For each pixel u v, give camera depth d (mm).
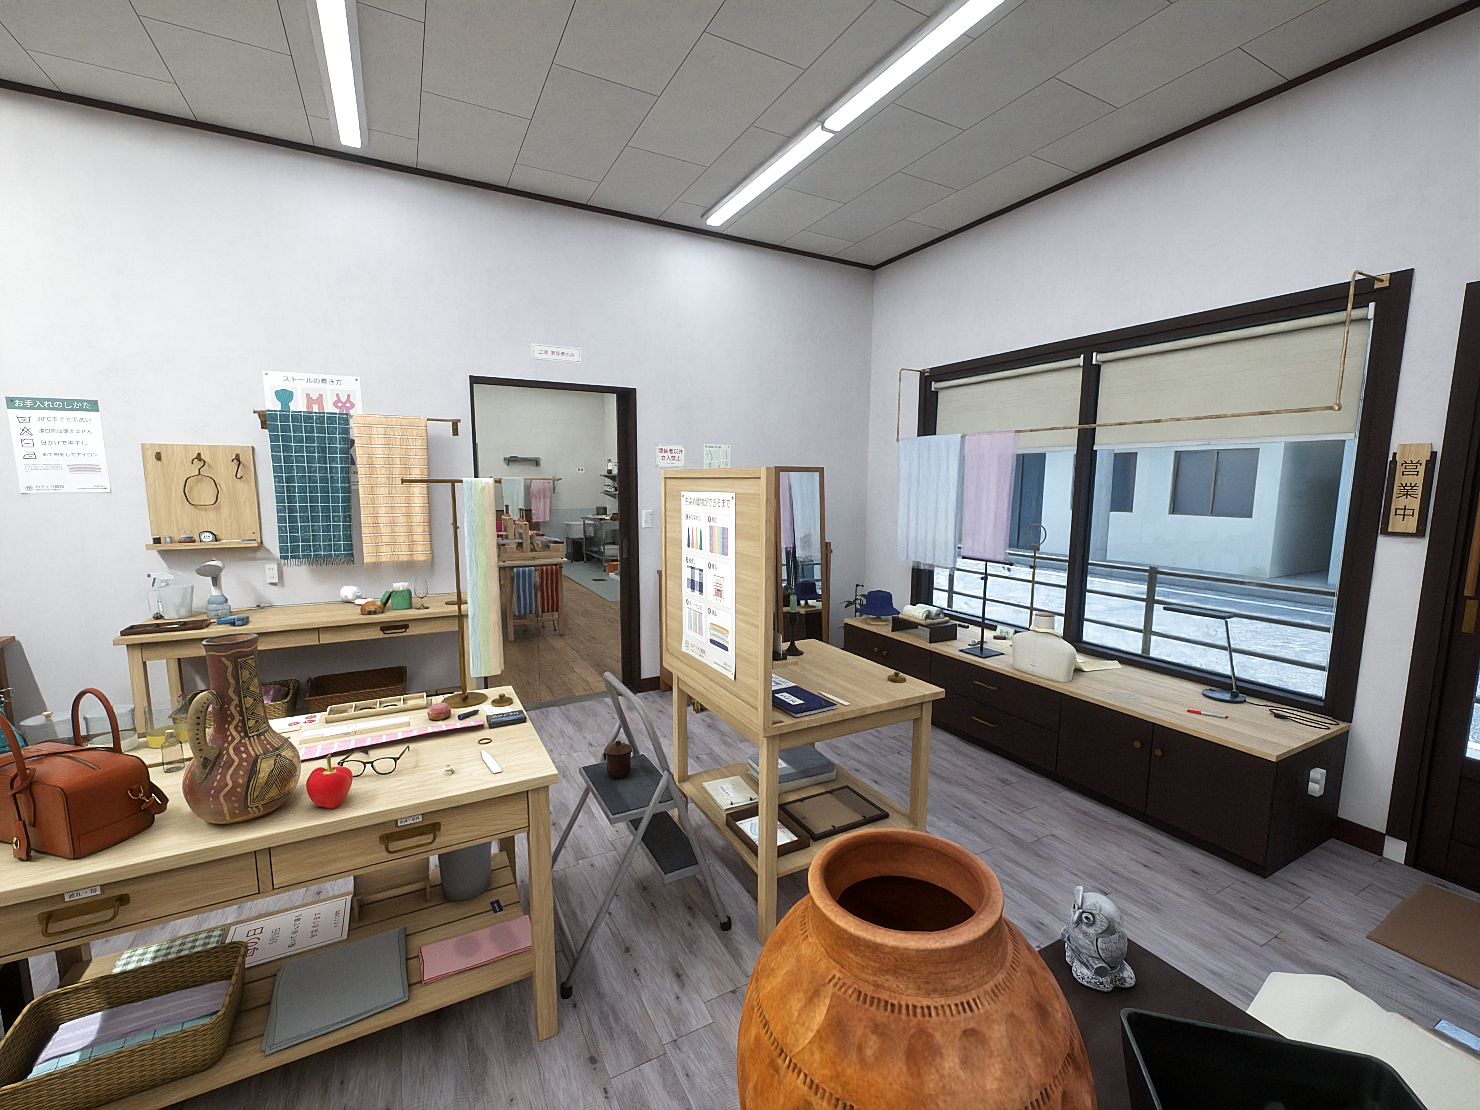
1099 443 3427
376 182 3279
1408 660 2377
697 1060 1587
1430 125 2250
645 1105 1473
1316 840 2520
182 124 2893
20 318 2728
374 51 2433
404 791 1454
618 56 2455
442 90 2676
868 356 4926
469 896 1932
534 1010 1666
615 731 2242
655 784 2030
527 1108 1464
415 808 1405
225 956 1583
